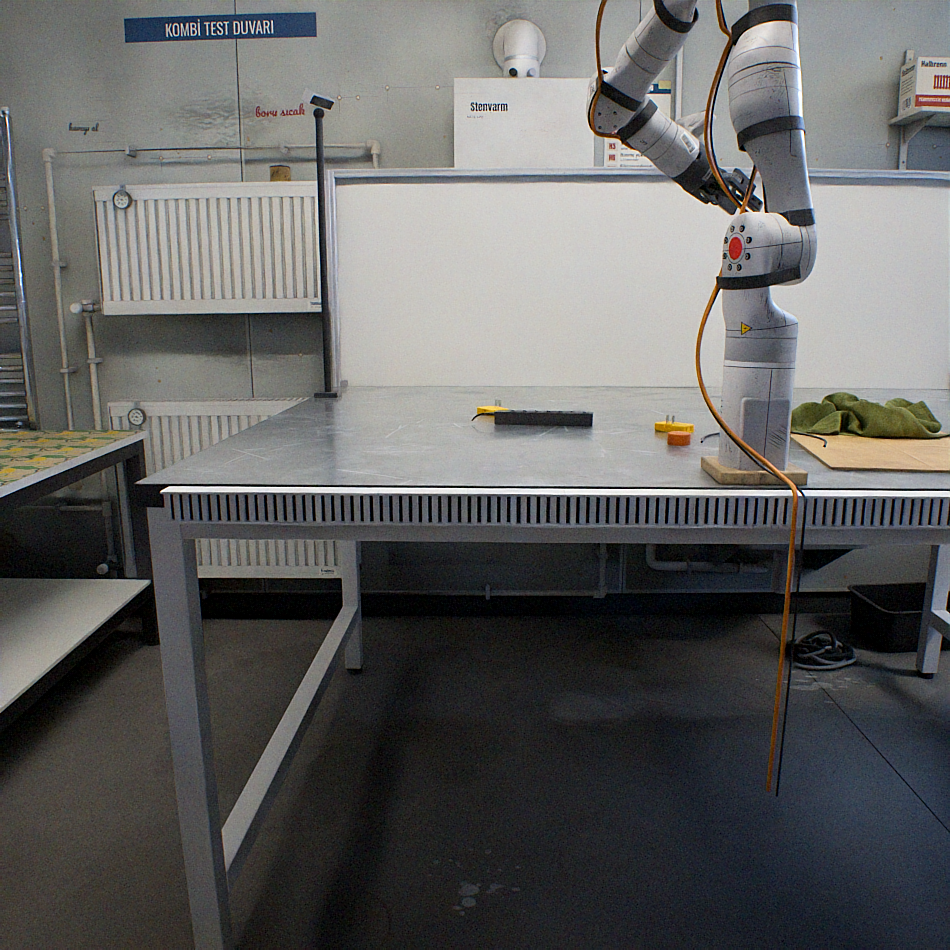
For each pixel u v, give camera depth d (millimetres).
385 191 2222
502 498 1029
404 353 2316
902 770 1928
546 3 2490
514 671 2496
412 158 2592
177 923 1452
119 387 2752
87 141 2579
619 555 2877
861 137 2571
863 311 2237
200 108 2558
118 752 2027
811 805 1800
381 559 2882
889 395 2106
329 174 2204
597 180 2193
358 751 2045
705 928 1440
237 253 2526
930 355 2254
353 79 2540
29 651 2064
